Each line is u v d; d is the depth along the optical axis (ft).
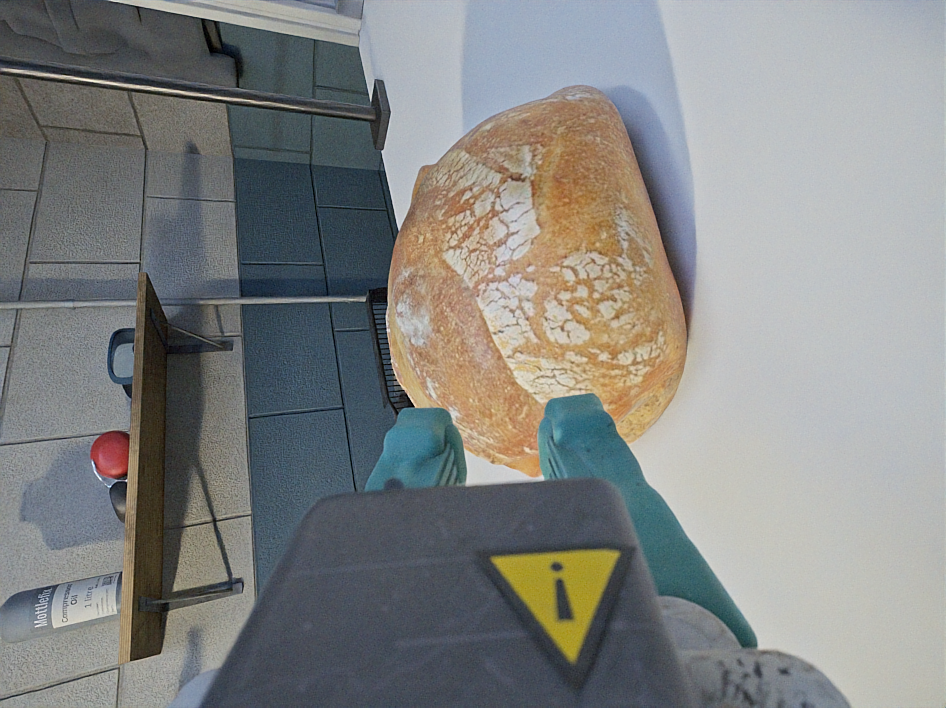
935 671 0.413
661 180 0.655
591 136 0.584
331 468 4.087
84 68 1.600
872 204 0.431
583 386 0.558
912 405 0.415
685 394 0.643
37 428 3.539
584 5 0.777
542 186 0.572
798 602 0.521
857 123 0.437
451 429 0.410
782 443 0.524
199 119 4.816
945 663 0.407
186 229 4.693
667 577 0.256
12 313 3.843
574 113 0.601
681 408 0.652
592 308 0.544
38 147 4.586
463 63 1.232
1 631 2.647
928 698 0.419
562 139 0.583
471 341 0.613
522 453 0.639
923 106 0.393
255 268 4.738
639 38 0.673
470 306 0.605
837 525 0.478
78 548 3.296
